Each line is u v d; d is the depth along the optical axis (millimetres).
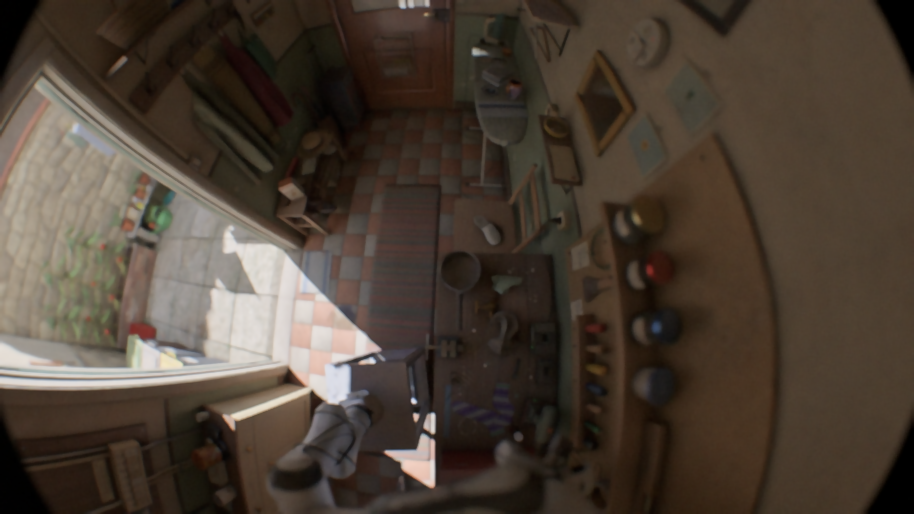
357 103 2062
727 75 211
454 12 1402
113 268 1254
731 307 246
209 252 1839
